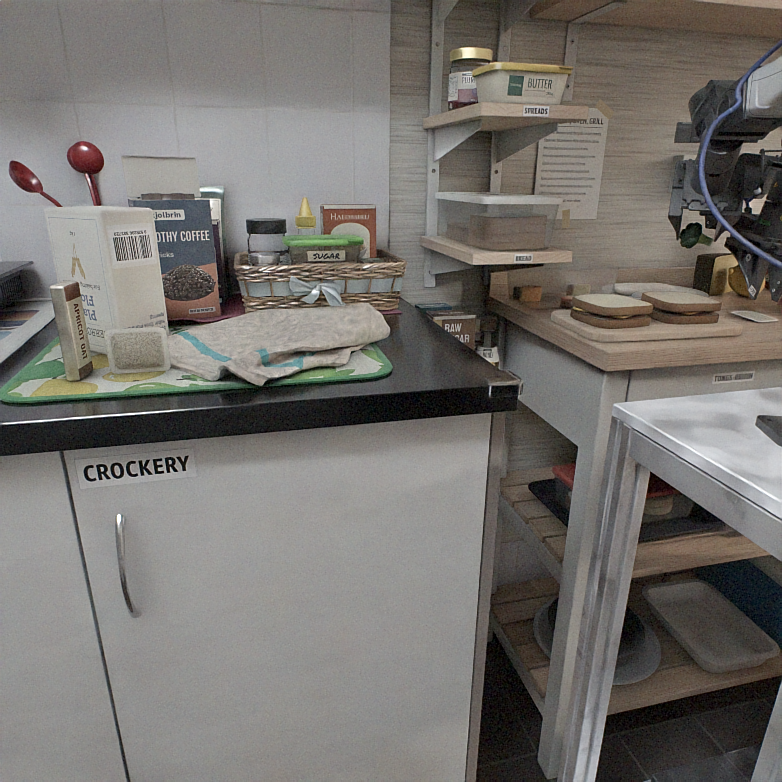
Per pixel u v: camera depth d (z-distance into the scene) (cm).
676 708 133.5
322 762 79.7
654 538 111.9
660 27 114.0
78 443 55.3
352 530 68.4
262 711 74.2
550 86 88.0
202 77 98.5
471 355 74.9
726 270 126.7
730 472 56.6
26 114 94.3
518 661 128.7
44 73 93.1
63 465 58.1
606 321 91.1
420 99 108.8
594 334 89.6
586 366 94.4
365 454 65.5
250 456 62.2
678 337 91.4
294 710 75.4
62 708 66.9
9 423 53.3
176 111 99.2
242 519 64.5
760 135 84.8
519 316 110.6
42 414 55.1
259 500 64.2
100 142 98.0
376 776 83.2
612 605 81.0
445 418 66.5
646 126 121.4
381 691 78.0
